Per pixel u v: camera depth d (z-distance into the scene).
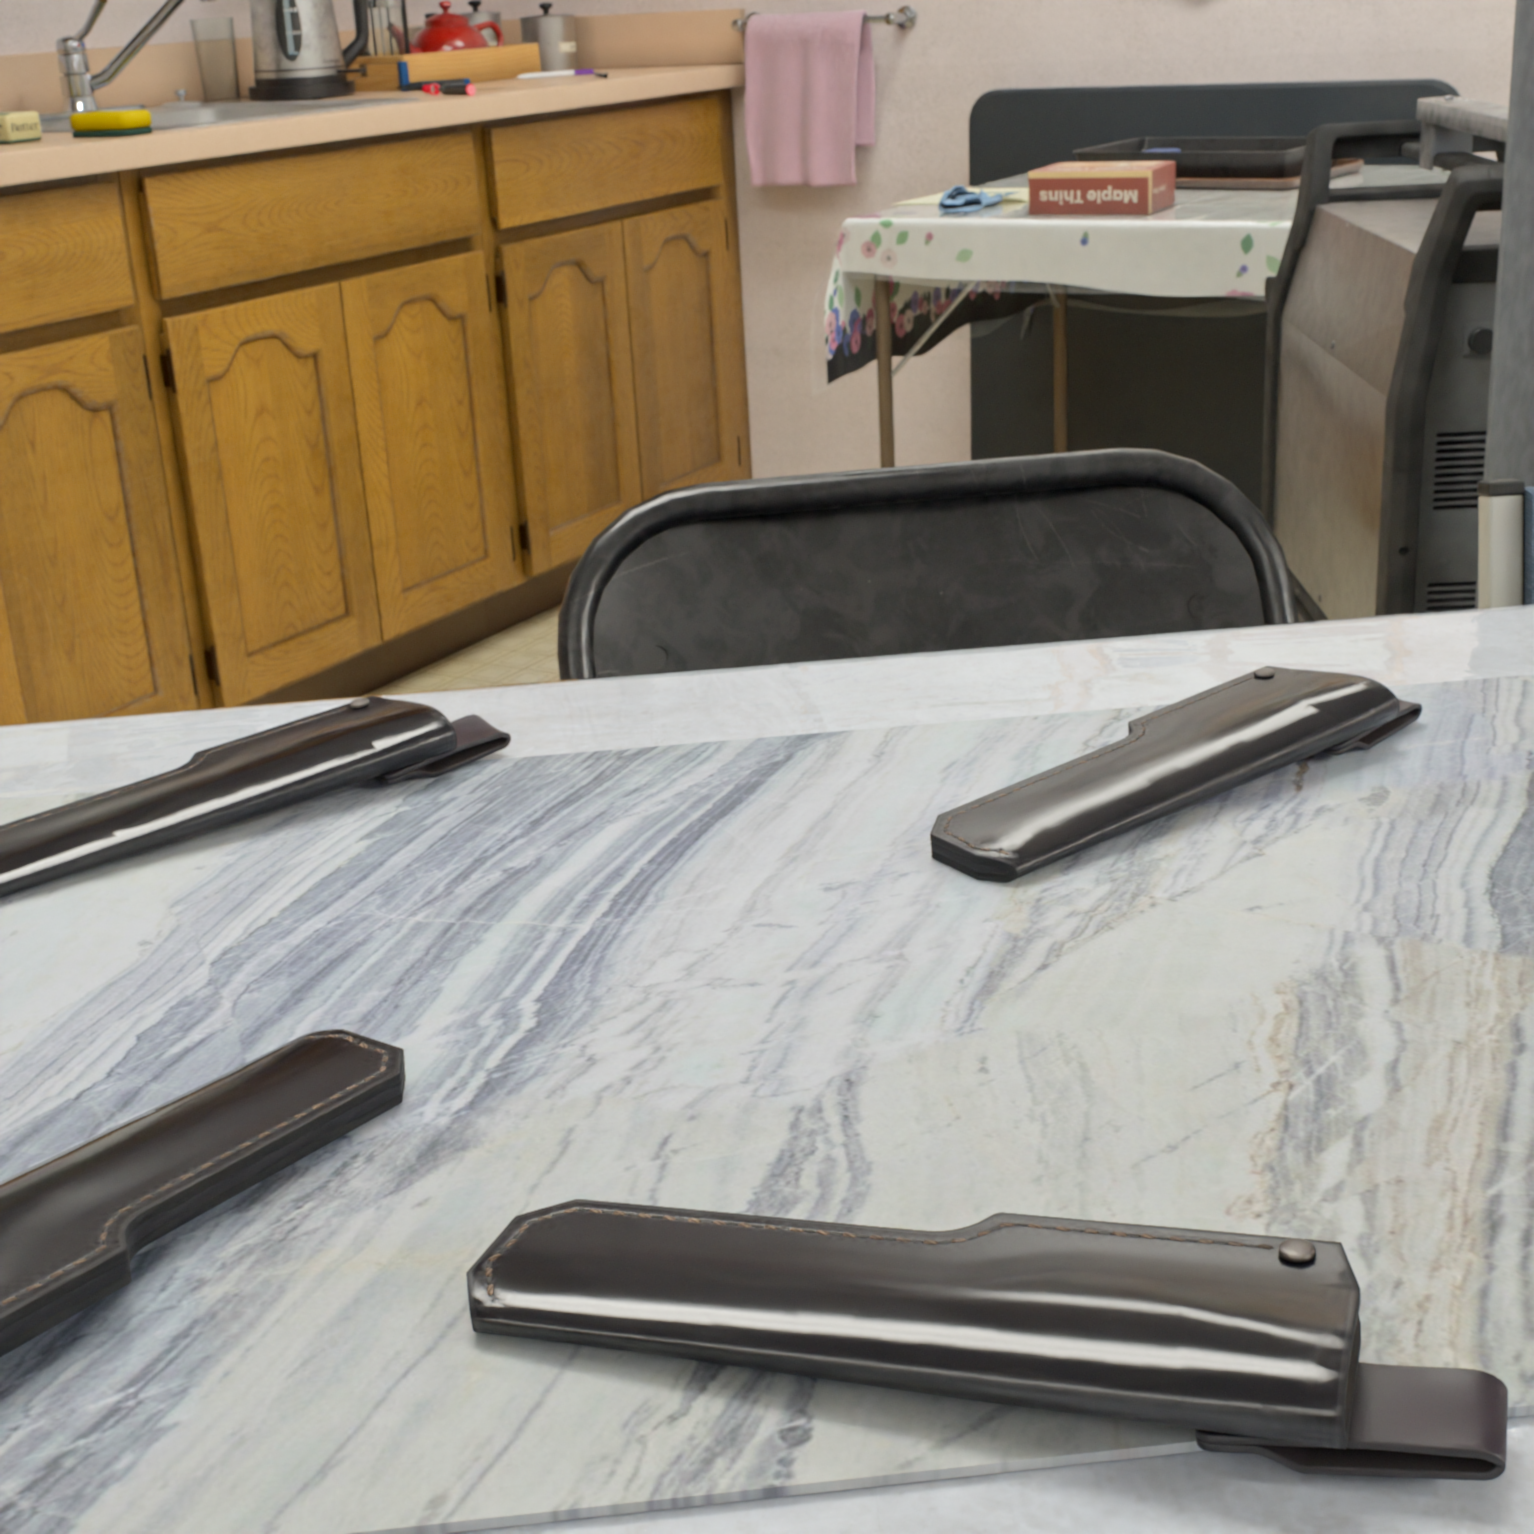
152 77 3.539
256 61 3.519
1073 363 3.794
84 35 3.227
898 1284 0.520
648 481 3.940
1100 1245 0.530
